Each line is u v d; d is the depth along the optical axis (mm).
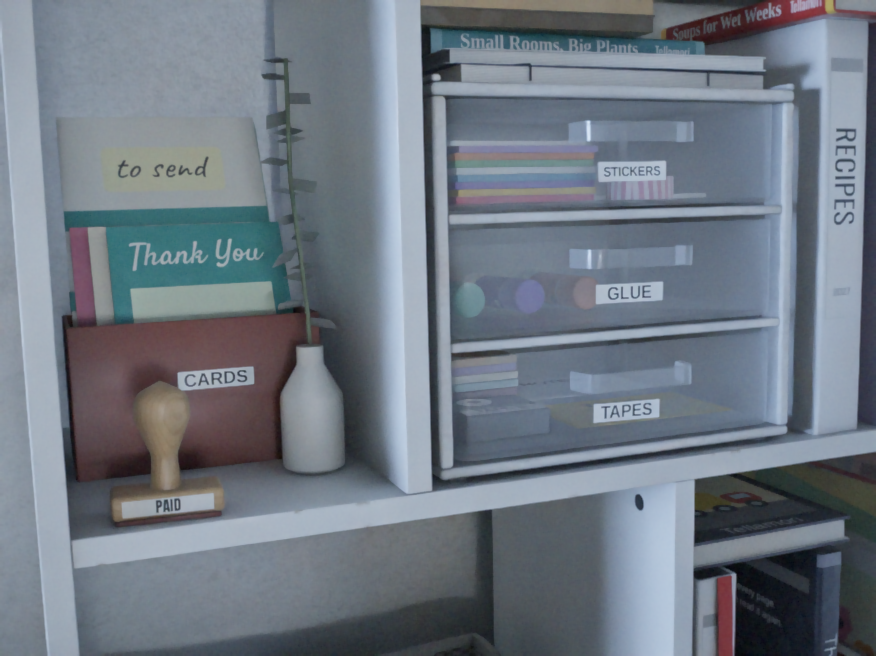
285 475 662
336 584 975
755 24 743
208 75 878
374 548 986
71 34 833
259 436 696
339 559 974
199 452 682
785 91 688
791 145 694
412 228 594
